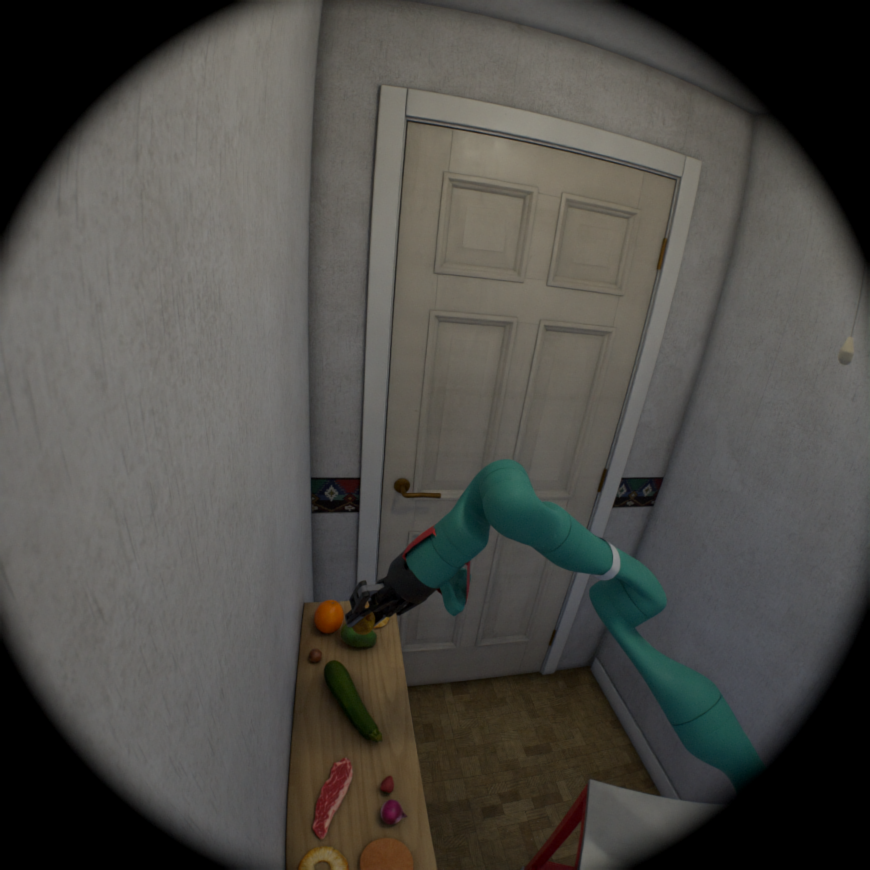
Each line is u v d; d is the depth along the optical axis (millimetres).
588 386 1295
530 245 1080
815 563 913
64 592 130
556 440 1344
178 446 244
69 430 137
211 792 267
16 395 107
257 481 480
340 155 917
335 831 589
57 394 129
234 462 377
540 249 1089
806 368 958
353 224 985
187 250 241
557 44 883
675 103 978
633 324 1224
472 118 920
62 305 128
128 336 178
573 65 909
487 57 877
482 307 1125
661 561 1480
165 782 193
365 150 922
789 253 984
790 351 1003
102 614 155
